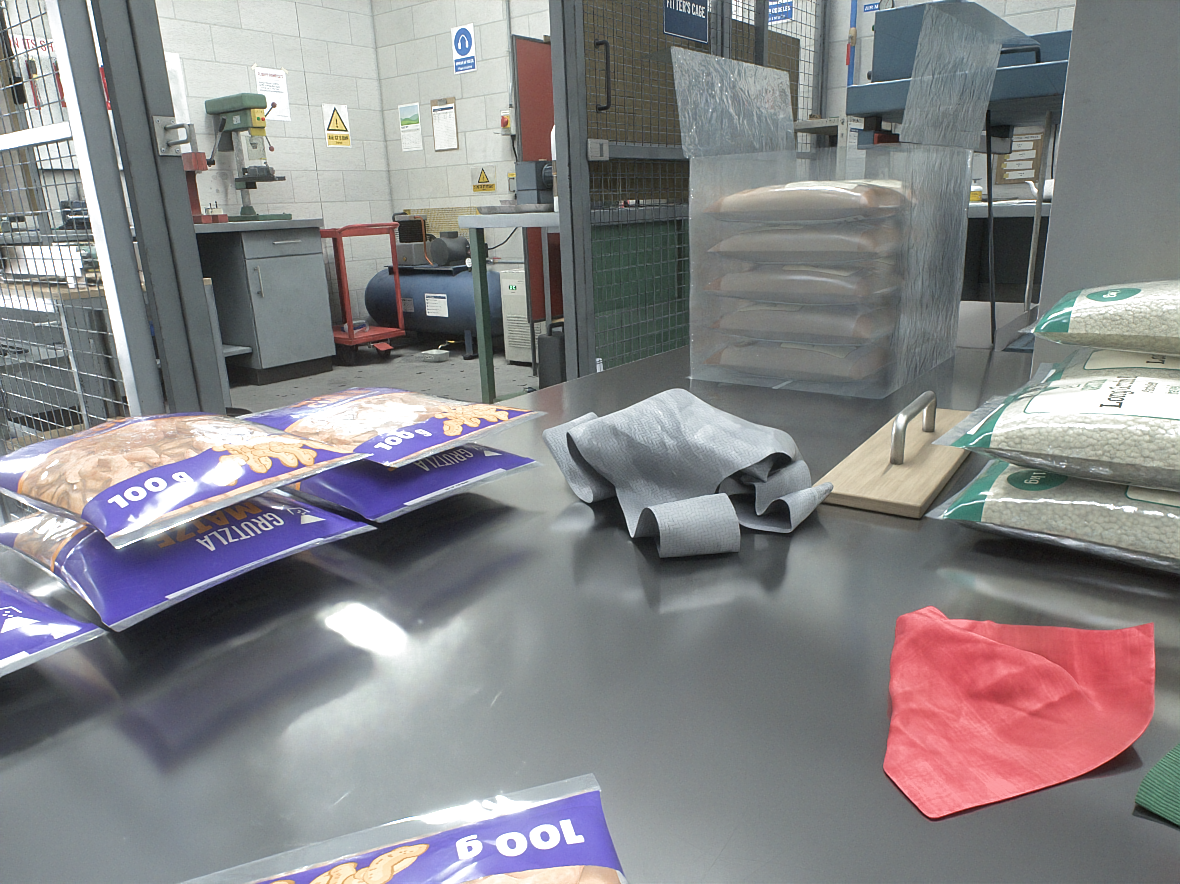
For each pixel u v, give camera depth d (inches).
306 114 208.90
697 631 19.28
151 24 59.59
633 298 119.43
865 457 29.88
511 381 177.99
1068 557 22.32
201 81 187.08
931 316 44.69
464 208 211.62
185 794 14.52
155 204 62.01
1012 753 14.64
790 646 18.48
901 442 28.72
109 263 61.78
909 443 31.31
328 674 18.11
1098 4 30.27
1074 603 19.87
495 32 196.67
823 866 12.41
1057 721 15.19
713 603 20.58
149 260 62.26
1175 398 20.90
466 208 216.87
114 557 20.60
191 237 64.12
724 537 22.82
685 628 19.44
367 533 25.96
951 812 13.29
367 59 220.68
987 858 12.43
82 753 15.75
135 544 21.00
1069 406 21.51
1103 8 30.21
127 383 65.16
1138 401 20.92
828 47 151.28
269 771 15.03
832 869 12.35
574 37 93.23
